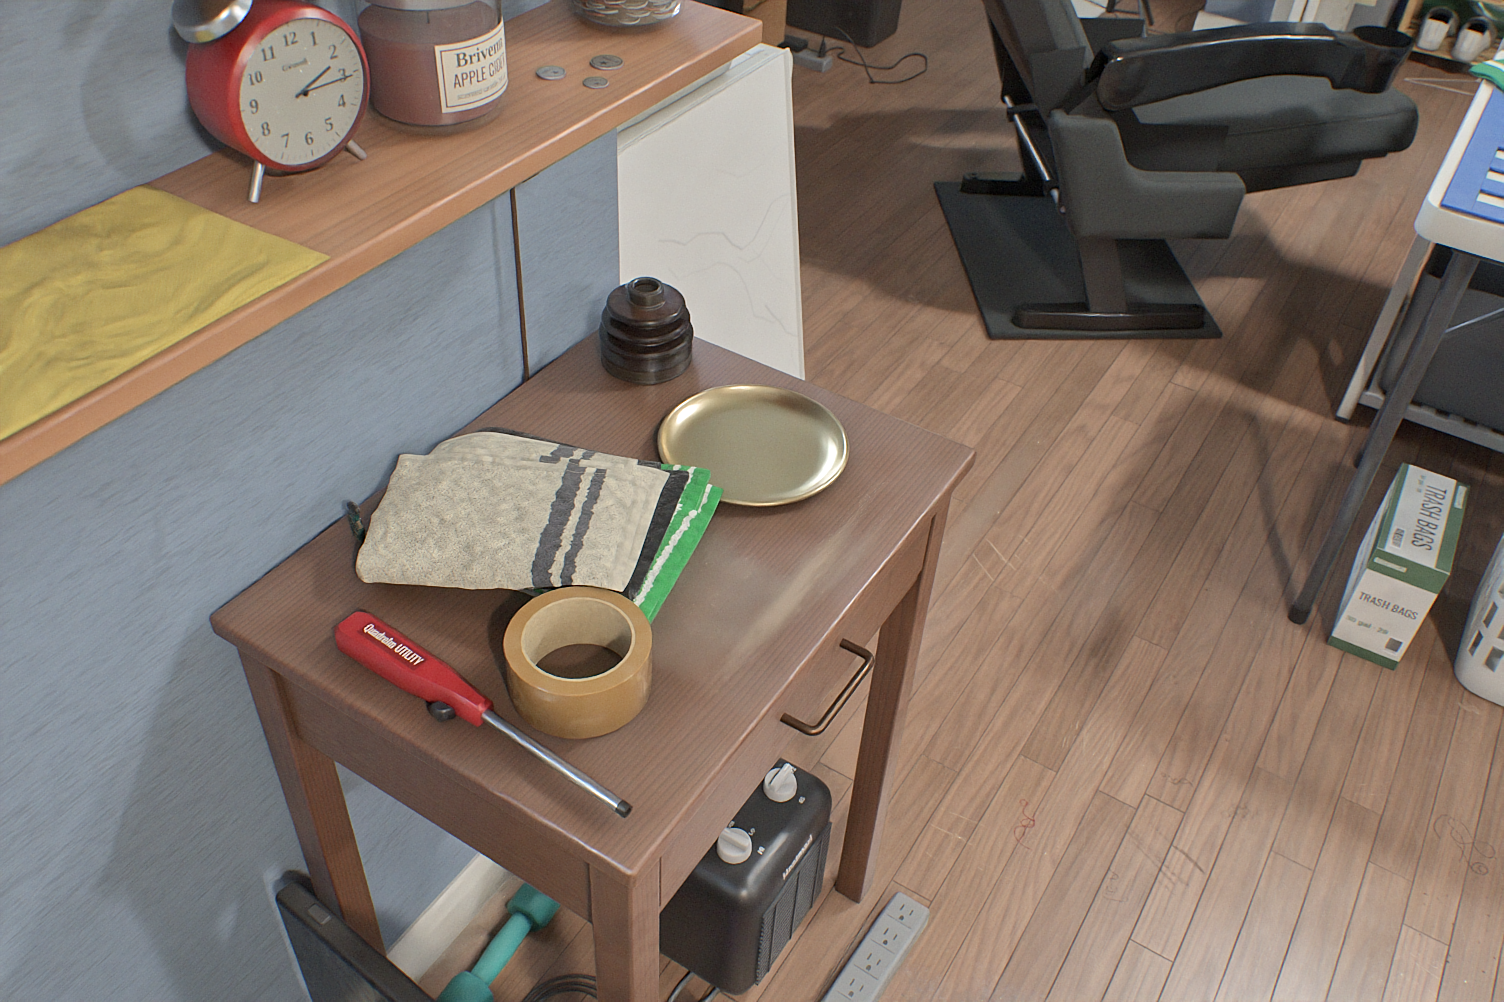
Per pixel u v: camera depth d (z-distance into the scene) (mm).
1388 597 1887
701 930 1427
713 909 1384
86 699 917
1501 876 1687
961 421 2374
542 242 1174
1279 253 2901
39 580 842
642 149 1522
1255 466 2315
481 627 972
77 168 752
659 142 1546
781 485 1111
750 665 956
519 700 896
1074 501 2218
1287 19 3668
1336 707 1894
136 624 930
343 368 1012
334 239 738
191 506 932
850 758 1782
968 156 3192
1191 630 1998
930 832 1697
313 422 1007
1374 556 1861
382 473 1105
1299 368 2557
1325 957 1587
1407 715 1889
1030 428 2368
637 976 946
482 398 1188
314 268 714
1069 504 2211
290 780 1099
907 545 1080
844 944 1570
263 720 1055
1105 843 1697
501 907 1585
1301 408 2455
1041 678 1909
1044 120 2654
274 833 1175
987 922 1601
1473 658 1898
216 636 1007
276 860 1194
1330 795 1773
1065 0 2231
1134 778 1779
